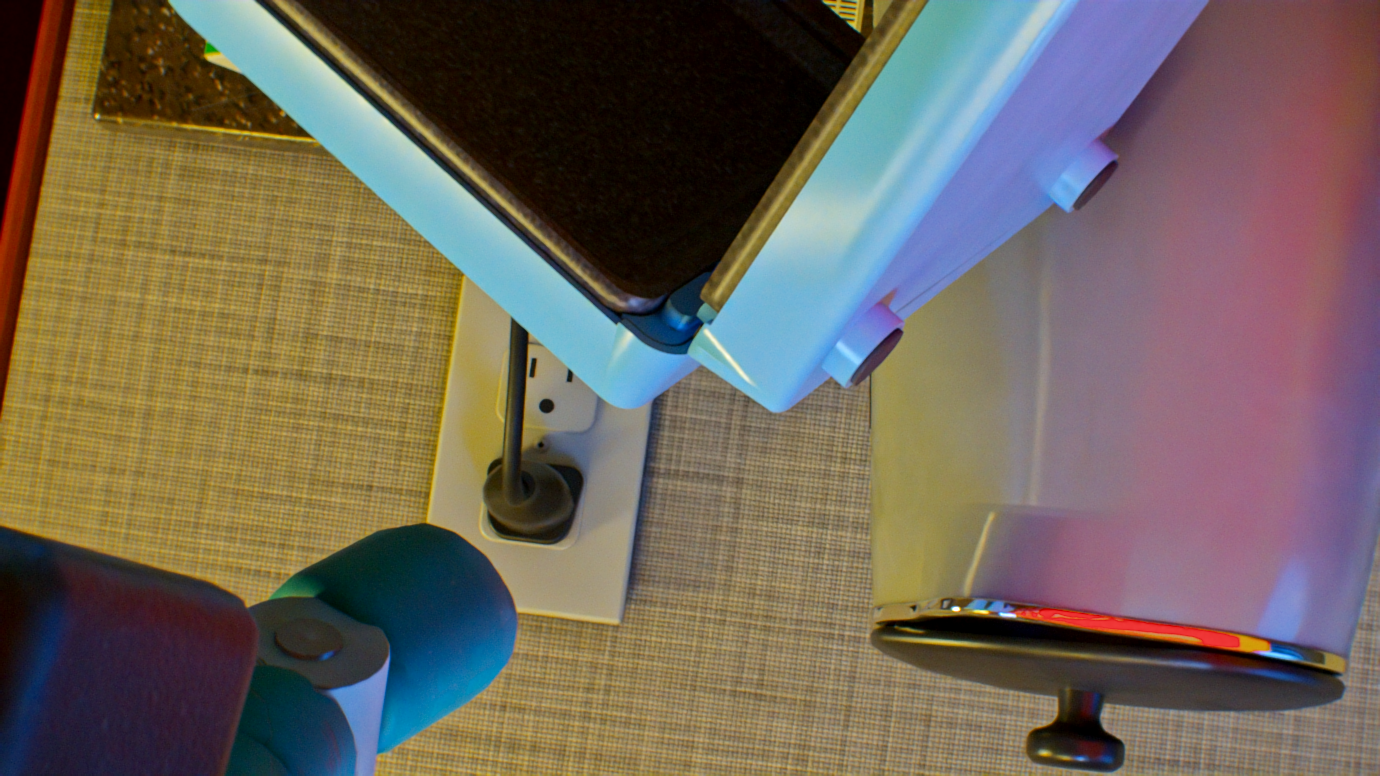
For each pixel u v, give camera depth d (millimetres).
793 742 840
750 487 854
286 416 861
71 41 884
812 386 489
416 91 507
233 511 856
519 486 775
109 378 864
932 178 441
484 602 260
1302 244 577
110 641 112
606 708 843
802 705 842
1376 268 590
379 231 871
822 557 850
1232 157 574
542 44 547
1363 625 843
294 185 874
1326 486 583
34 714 107
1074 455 572
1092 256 575
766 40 587
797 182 456
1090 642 588
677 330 495
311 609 250
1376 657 842
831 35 588
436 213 505
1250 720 839
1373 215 588
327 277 869
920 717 841
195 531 855
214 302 868
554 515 816
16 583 106
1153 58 533
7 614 105
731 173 546
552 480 813
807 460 856
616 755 840
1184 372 571
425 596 255
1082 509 571
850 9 821
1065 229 578
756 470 855
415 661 251
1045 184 542
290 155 876
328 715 238
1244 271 573
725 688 843
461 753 841
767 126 564
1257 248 574
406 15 532
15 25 3848
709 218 522
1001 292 584
